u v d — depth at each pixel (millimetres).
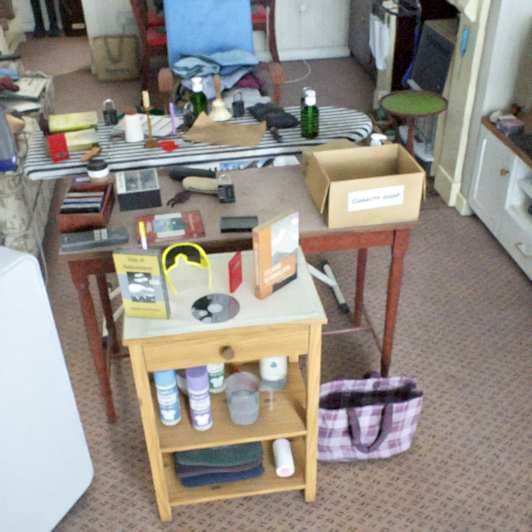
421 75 3589
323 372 2463
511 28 2848
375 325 2678
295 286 1693
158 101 4793
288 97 4796
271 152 2258
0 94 3455
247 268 1765
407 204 1920
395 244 2008
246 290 1685
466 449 2155
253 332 1586
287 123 2371
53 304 2844
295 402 1915
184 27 3943
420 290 2862
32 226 3087
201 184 2089
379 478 2070
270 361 1882
